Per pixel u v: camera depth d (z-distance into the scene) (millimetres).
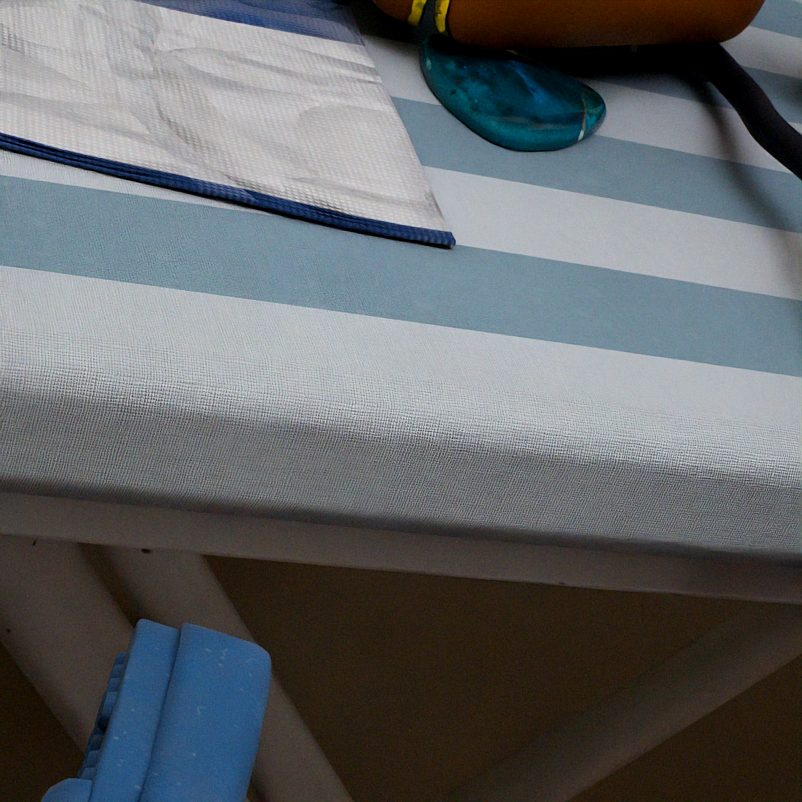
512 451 259
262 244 271
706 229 323
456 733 933
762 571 298
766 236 328
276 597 854
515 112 324
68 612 415
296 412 248
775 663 712
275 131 299
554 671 925
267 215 278
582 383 268
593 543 274
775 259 322
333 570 854
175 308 251
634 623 920
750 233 327
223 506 253
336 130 305
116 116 287
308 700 895
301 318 259
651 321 290
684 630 932
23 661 424
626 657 933
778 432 276
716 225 325
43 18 306
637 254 306
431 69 333
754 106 342
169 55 310
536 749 727
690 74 377
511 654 911
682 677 714
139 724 141
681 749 983
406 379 255
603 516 270
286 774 636
